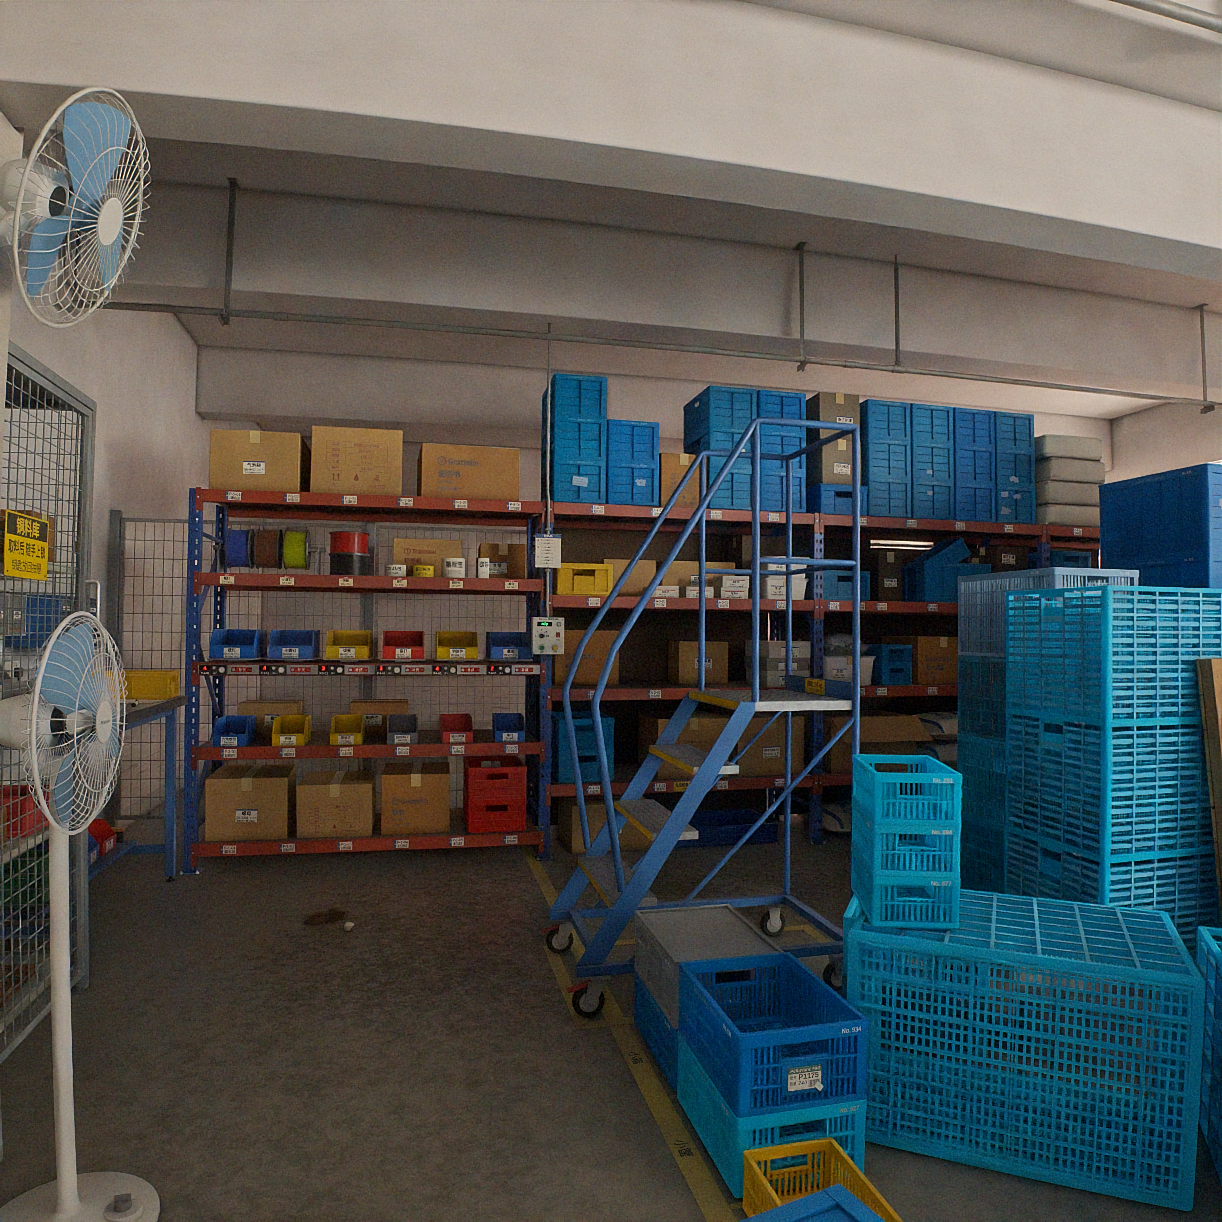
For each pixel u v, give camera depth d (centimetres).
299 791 403.2
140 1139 180.4
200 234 383.0
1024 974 243.2
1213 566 336.3
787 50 191.5
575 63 179.8
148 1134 182.5
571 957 295.1
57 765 151.0
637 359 641.9
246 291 388.3
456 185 386.9
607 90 181.3
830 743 268.1
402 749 408.8
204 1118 190.1
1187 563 347.3
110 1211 151.2
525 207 407.9
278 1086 205.6
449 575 420.2
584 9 180.6
